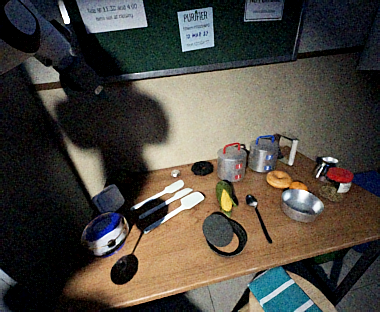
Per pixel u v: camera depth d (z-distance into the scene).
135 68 0.633
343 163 1.131
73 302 0.396
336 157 1.090
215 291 0.992
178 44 0.621
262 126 0.876
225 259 0.447
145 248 0.498
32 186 0.549
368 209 0.536
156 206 0.633
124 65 0.622
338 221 0.510
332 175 0.550
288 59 0.713
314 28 0.695
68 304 0.394
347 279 0.699
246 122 0.847
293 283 0.619
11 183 0.478
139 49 0.607
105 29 0.563
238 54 0.675
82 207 0.822
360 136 1.040
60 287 0.592
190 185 0.735
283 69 0.753
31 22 0.314
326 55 0.759
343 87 0.853
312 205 0.558
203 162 0.850
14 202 0.477
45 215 0.581
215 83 0.728
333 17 0.689
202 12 0.588
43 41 0.368
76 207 0.772
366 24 0.726
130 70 0.633
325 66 0.783
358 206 0.550
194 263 0.446
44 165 0.618
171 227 0.553
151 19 0.573
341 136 1.011
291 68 0.758
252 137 0.897
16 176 0.498
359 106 0.929
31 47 0.312
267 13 0.625
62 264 0.621
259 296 0.593
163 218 0.580
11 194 0.472
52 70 0.603
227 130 0.849
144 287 0.409
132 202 0.678
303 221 0.514
